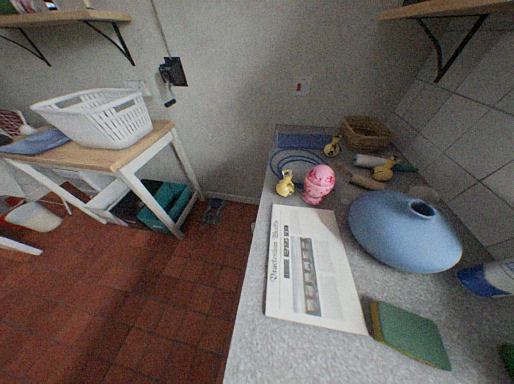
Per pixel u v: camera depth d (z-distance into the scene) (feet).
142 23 2.397
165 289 3.617
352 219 1.258
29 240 4.610
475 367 0.834
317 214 1.529
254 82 2.677
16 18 2.077
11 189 5.210
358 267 1.201
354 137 2.198
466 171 1.485
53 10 2.392
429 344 0.829
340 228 1.441
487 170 1.330
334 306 1.015
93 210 4.301
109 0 2.280
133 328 3.145
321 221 1.471
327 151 2.176
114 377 2.696
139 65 2.853
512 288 0.894
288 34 2.161
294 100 2.756
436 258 0.926
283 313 0.997
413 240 0.970
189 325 3.154
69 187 6.231
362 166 2.029
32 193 5.643
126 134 2.589
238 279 3.729
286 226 1.444
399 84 2.311
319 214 1.528
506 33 1.320
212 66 2.629
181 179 5.225
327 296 1.054
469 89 1.537
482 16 1.494
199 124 3.513
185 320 3.211
